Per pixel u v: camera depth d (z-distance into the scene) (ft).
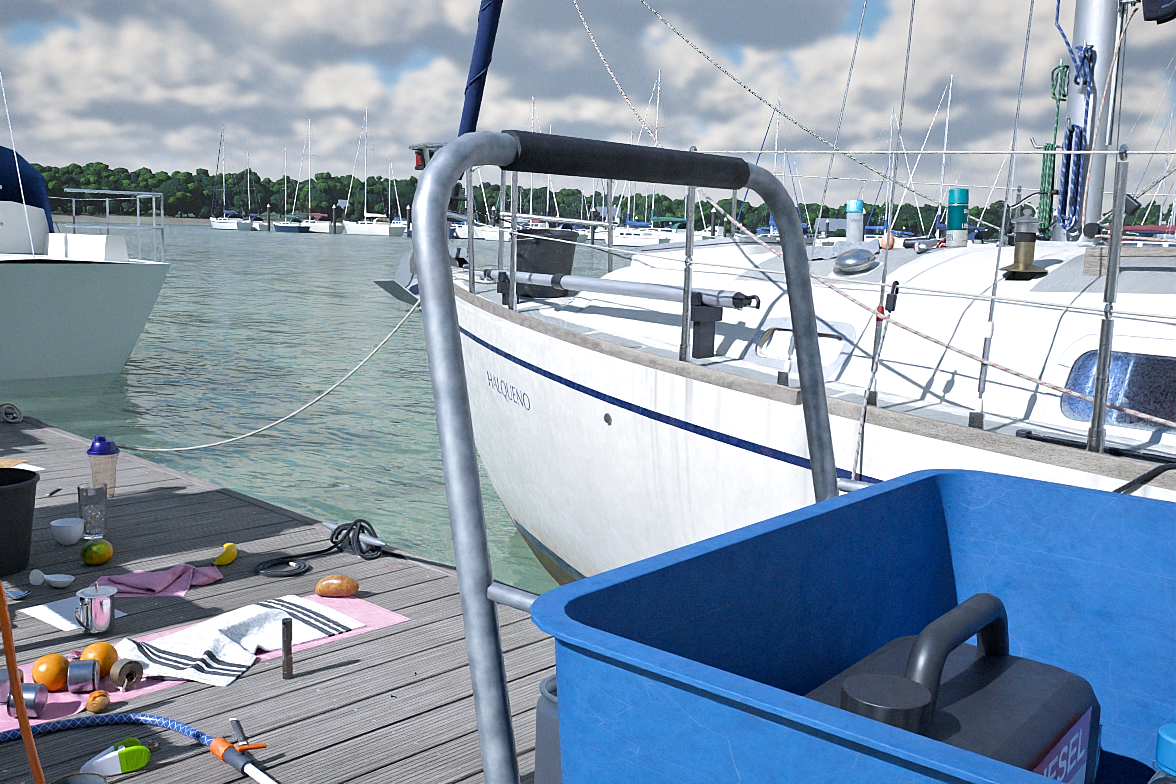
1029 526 3.560
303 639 8.107
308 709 6.979
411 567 9.976
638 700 2.060
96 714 6.823
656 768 2.055
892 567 3.447
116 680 7.113
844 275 10.993
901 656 3.000
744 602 2.816
